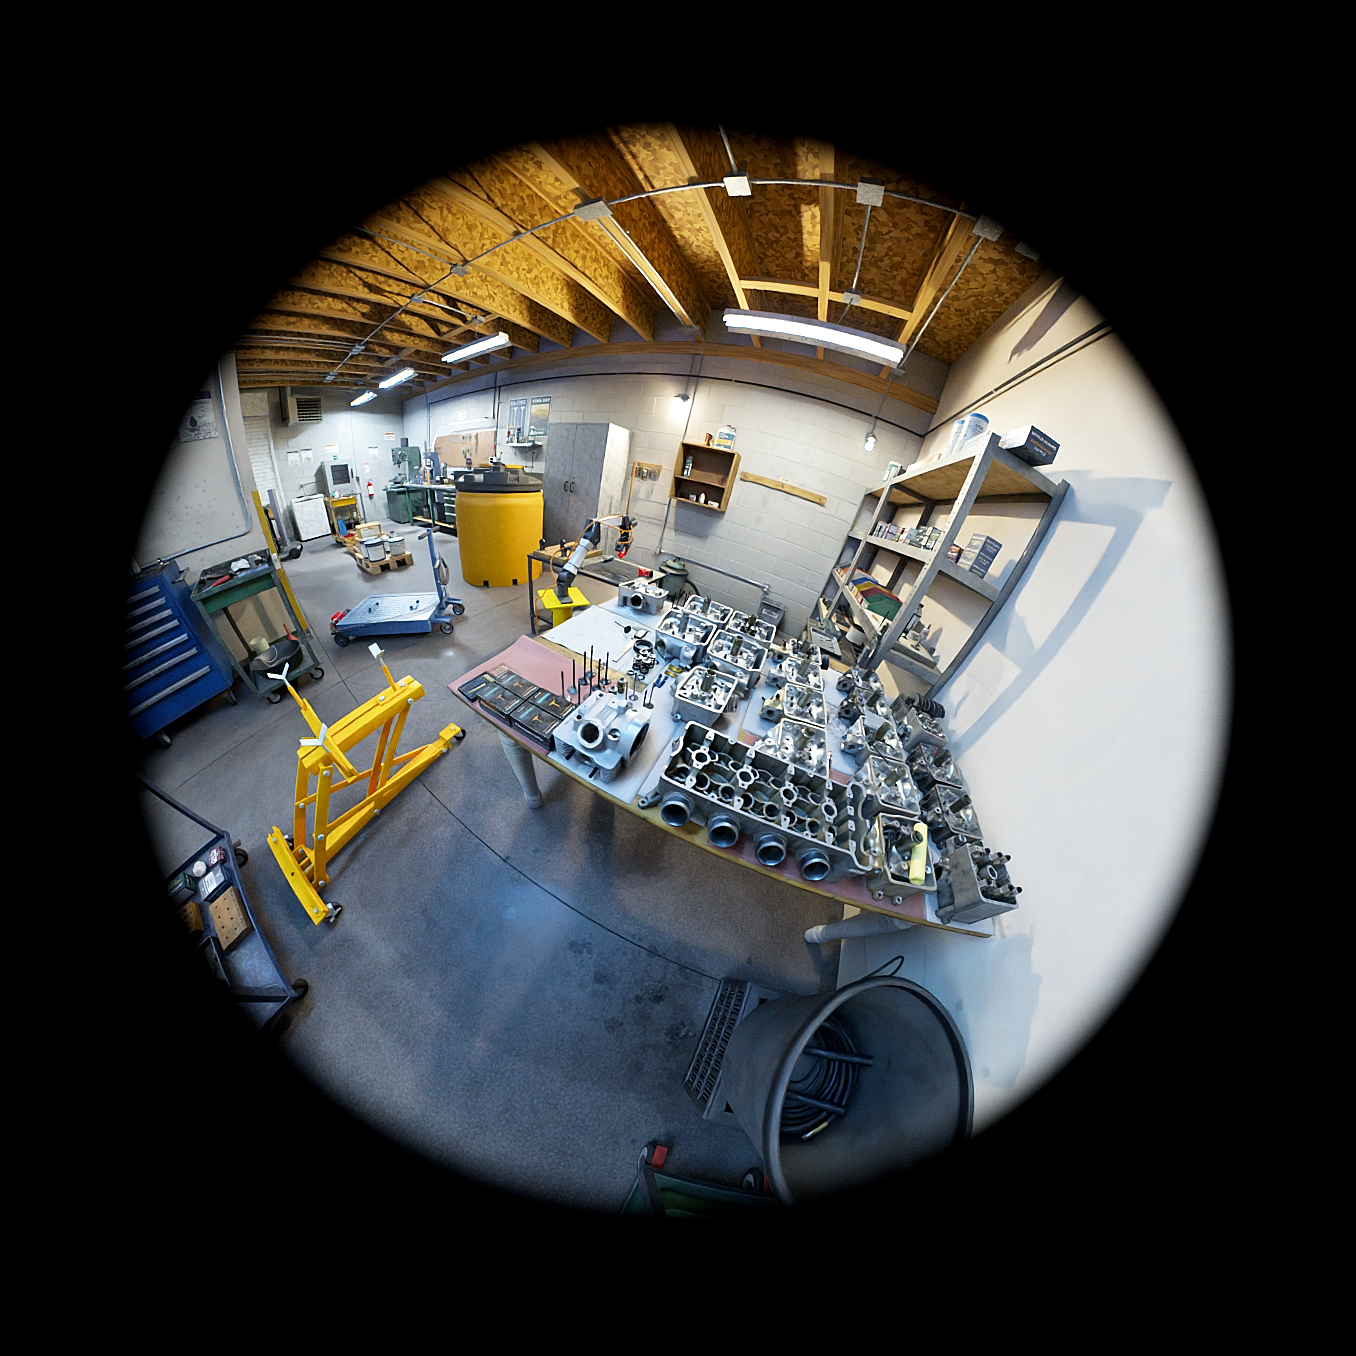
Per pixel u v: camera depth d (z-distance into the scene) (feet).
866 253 1.988
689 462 8.353
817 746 2.063
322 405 6.940
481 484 6.482
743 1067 0.962
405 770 3.052
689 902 3.019
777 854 1.330
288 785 2.204
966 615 2.970
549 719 1.766
